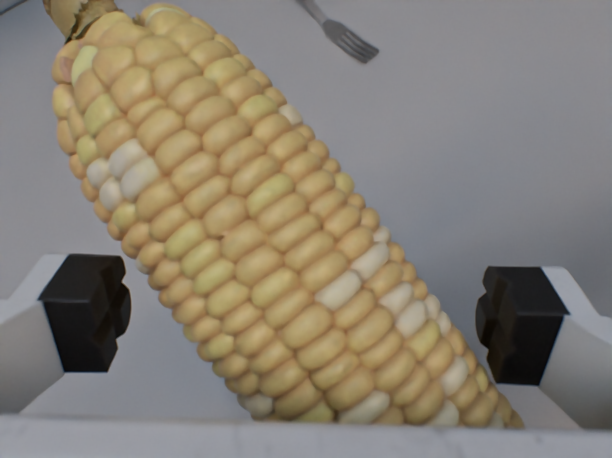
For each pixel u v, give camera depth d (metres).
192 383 0.443
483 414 0.096
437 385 0.095
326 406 0.093
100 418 0.062
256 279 0.091
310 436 0.060
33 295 0.093
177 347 0.454
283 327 0.092
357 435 0.060
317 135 0.510
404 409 0.093
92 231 0.498
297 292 0.091
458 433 0.061
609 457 0.058
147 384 0.446
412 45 0.534
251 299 0.093
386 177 0.489
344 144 0.504
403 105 0.513
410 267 0.104
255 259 0.090
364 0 0.558
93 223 0.500
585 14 0.528
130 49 0.094
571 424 0.407
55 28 0.583
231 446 0.058
